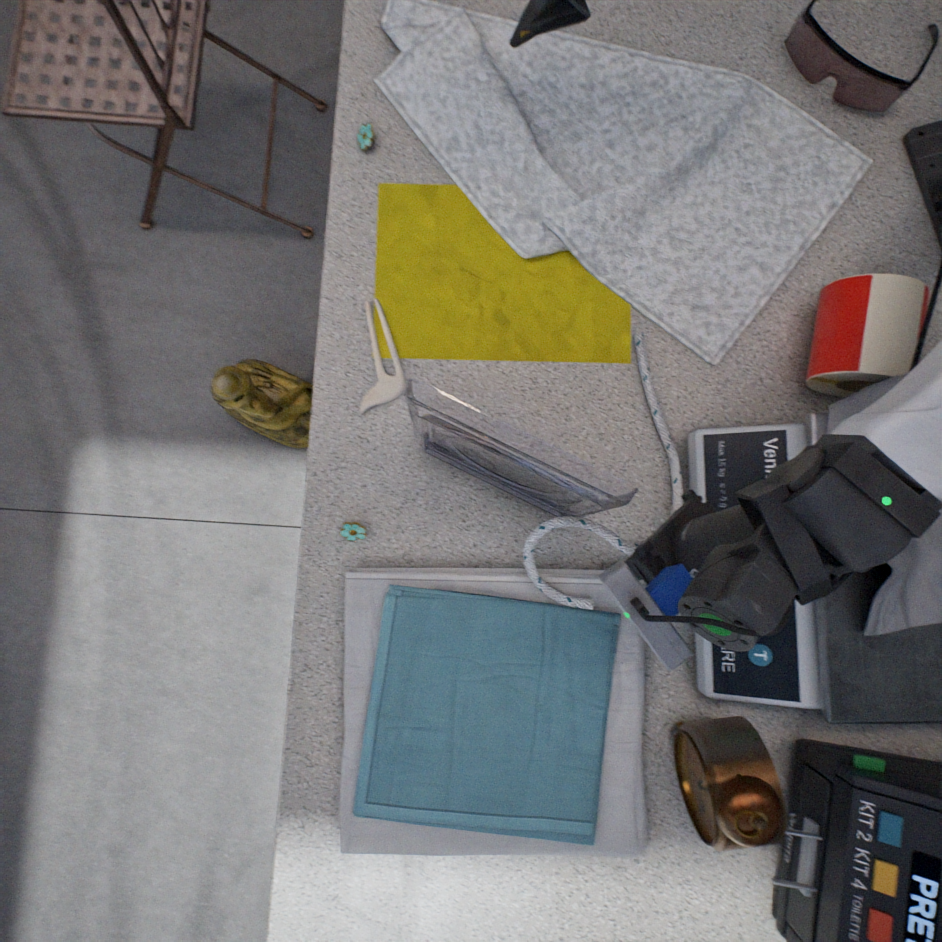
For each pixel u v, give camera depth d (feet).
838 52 2.323
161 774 5.119
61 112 4.048
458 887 2.235
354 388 2.392
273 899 2.234
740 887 2.232
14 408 5.384
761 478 2.147
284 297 5.460
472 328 2.410
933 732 2.276
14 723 5.158
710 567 1.523
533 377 2.394
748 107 2.447
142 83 4.068
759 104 2.467
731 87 2.449
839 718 1.970
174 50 3.831
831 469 1.328
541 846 2.186
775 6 2.521
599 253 2.408
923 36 2.508
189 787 5.110
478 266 2.431
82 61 4.088
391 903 2.232
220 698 5.169
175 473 5.331
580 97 2.476
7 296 5.469
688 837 2.247
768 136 2.459
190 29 4.103
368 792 2.158
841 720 1.970
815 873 2.015
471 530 2.344
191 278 5.478
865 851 1.871
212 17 5.687
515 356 2.400
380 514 2.351
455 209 2.451
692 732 2.055
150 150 5.580
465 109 2.432
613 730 2.204
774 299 2.417
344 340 2.409
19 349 5.428
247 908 5.028
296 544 5.276
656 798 2.259
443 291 2.423
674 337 2.402
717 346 2.388
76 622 5.227
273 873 2.243
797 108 2.469
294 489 5.316
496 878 2.238
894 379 1.995
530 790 2.154
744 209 2.434
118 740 5.144
